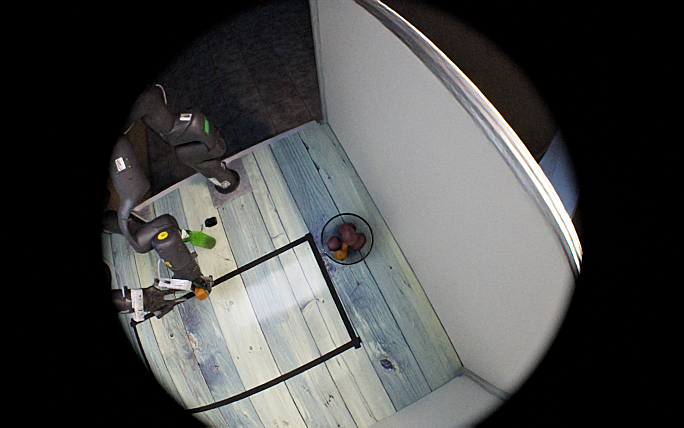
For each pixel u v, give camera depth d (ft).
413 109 1.348
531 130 5.976
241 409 2.373
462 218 1.396
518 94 5.774
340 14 1.501
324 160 3.262
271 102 7.241
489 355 1.764
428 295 2.682
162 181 6.487
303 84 7.451
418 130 1.409
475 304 1.683
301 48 8.016
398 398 2.421
